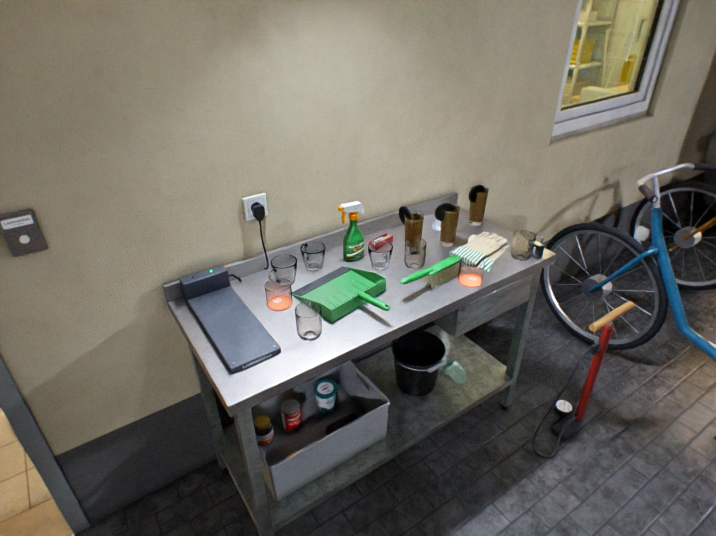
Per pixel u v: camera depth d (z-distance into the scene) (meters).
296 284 1.648
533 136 2.331
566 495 1.891
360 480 1.956
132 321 1.555
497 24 1.892
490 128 2.130
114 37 1.198
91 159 1.286
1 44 1.083
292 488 1.662
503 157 2.270
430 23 1.712
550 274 3.039
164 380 1.724
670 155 3.282
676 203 3.706
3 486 1.949
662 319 2.252
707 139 3.517
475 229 1.980
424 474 1.976
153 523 1.812
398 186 1.966
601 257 3.358
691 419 2.201
